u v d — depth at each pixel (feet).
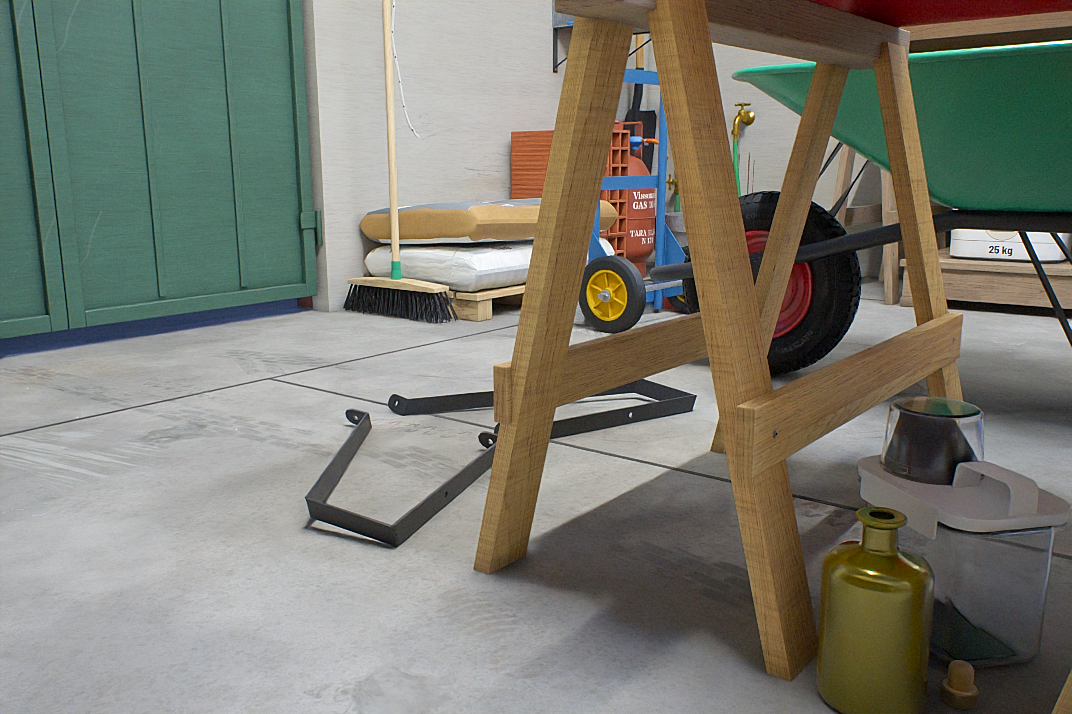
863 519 2.419
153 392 5.996
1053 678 2.643
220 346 7.492
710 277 2.577
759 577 2.631
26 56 6.866
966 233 9.060
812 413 2.852
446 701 2.536
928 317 3.944
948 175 4.897
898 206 3.948
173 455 4.695
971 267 8.830
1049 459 4.548
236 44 8.233
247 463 4.559
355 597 3.144
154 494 4.144
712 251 2.560
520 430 3.139
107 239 7.545
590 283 7.996
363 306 9.059
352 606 3.081
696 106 2.580
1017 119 4.503
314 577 3.299
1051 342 7.421
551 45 11.366
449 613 3.027
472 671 2.683
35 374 6.536
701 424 5.178
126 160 7.589
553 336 3.092
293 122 8.787
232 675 2.676
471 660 2.742
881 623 2.361
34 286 7.153
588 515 3.855
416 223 8.765
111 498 4.100
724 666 2.702
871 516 2.473
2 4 6.761
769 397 2.649
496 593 3.164
